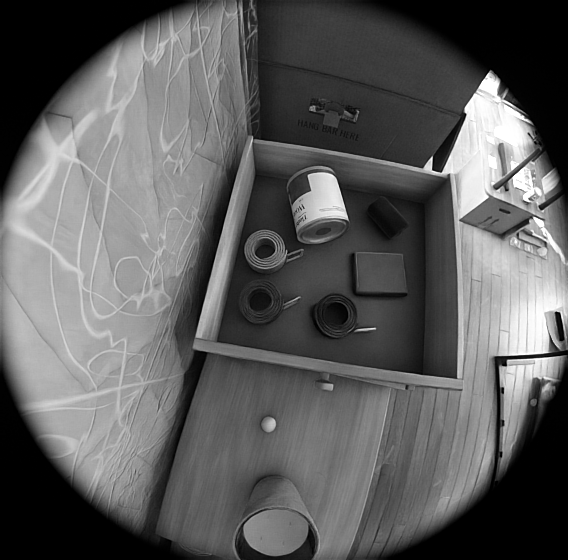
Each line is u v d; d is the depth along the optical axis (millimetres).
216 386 598
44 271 183
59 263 195
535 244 1710
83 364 259
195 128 364
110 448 343
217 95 400
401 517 1225
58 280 199
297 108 575
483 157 1445
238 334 505
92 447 301
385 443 1340
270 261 517
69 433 246
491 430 1366
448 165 1881
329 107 551
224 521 515
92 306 249
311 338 507
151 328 392
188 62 298
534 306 1596
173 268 424
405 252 564
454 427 1371
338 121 566
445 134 524
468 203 1652
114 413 339
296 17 385
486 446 1339
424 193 566
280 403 594
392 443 1341
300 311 521
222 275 460
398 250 565
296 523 421
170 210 365
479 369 1467
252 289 495
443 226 504
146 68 228
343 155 510
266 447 566
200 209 466
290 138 669
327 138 637
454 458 1321
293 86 523
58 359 224
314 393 603
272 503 395
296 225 504
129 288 317
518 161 1465
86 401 278
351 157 509
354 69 454
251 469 551
